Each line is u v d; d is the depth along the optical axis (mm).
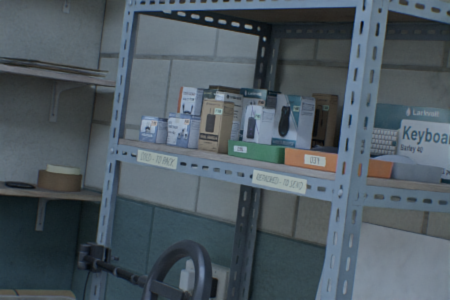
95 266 2340
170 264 2096
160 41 3097
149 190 3072
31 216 3282
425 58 2276
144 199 3089
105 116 3305
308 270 2510
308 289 2504
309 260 2510
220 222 2797
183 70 2988
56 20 3273
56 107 3293
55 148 3308
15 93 3218
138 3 2392
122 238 3166
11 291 3138
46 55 3264
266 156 2014
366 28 1802
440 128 2079
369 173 1891
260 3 2043
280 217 2605
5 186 3040
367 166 1824
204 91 2417
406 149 2145
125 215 3164
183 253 2050
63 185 3121
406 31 2326
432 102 2248
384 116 2204
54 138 3303
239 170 2050
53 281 3343
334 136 2478
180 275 2915
